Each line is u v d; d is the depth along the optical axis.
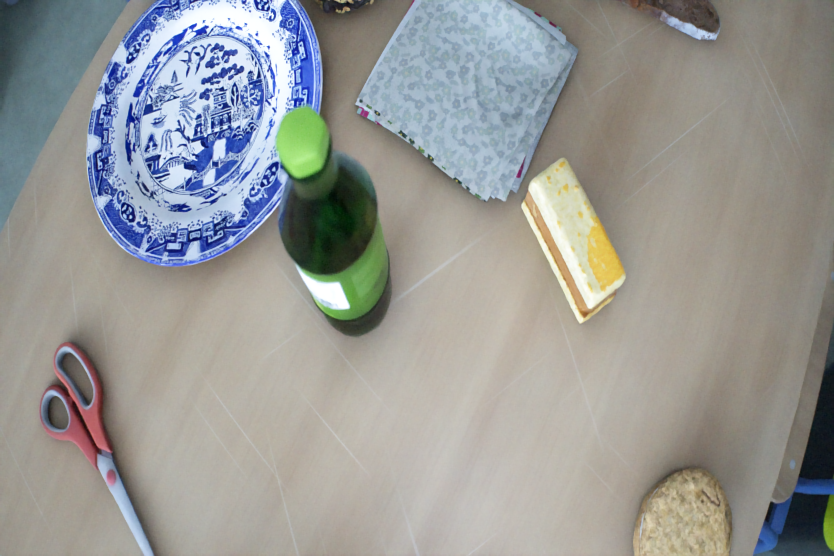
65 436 0.483
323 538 0.467
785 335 0.489
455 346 0.502
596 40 0.571
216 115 0.559
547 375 0.493
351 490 0.476
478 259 0.520
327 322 0.512
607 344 0.497
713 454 0.467
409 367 0.500
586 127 0.547
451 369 0.498
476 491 0.472
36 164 0.569
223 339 0.512
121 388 0.504
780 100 0.550
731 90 0.554
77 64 1.523
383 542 0.465
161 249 0.511
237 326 0.514
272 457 0.485
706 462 0.466
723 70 0.560
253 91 0.563
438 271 0.519
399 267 0.521
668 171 0.533
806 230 0.513
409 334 0.506
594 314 0.503
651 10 0.570
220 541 0.468
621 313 0.502
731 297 0.501
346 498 0.475
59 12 1.585
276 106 0.555
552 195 0.471
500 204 0.531
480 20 0.558
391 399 0.494
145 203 0.532
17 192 1.430
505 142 0.521
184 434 0.492
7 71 1.547
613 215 0.525
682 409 0.479
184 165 0.547
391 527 0.468
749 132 0.541
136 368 0.508
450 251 0.523
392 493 0.475
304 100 0.542
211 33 0.585
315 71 0.547
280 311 0.516
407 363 0.500
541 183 0.474
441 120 0.535
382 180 0.542
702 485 0.433
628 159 0.538
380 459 0.482
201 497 0.478
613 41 0.571
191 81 0.571
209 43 0.581
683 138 0.541
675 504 0.430
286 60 0.558
